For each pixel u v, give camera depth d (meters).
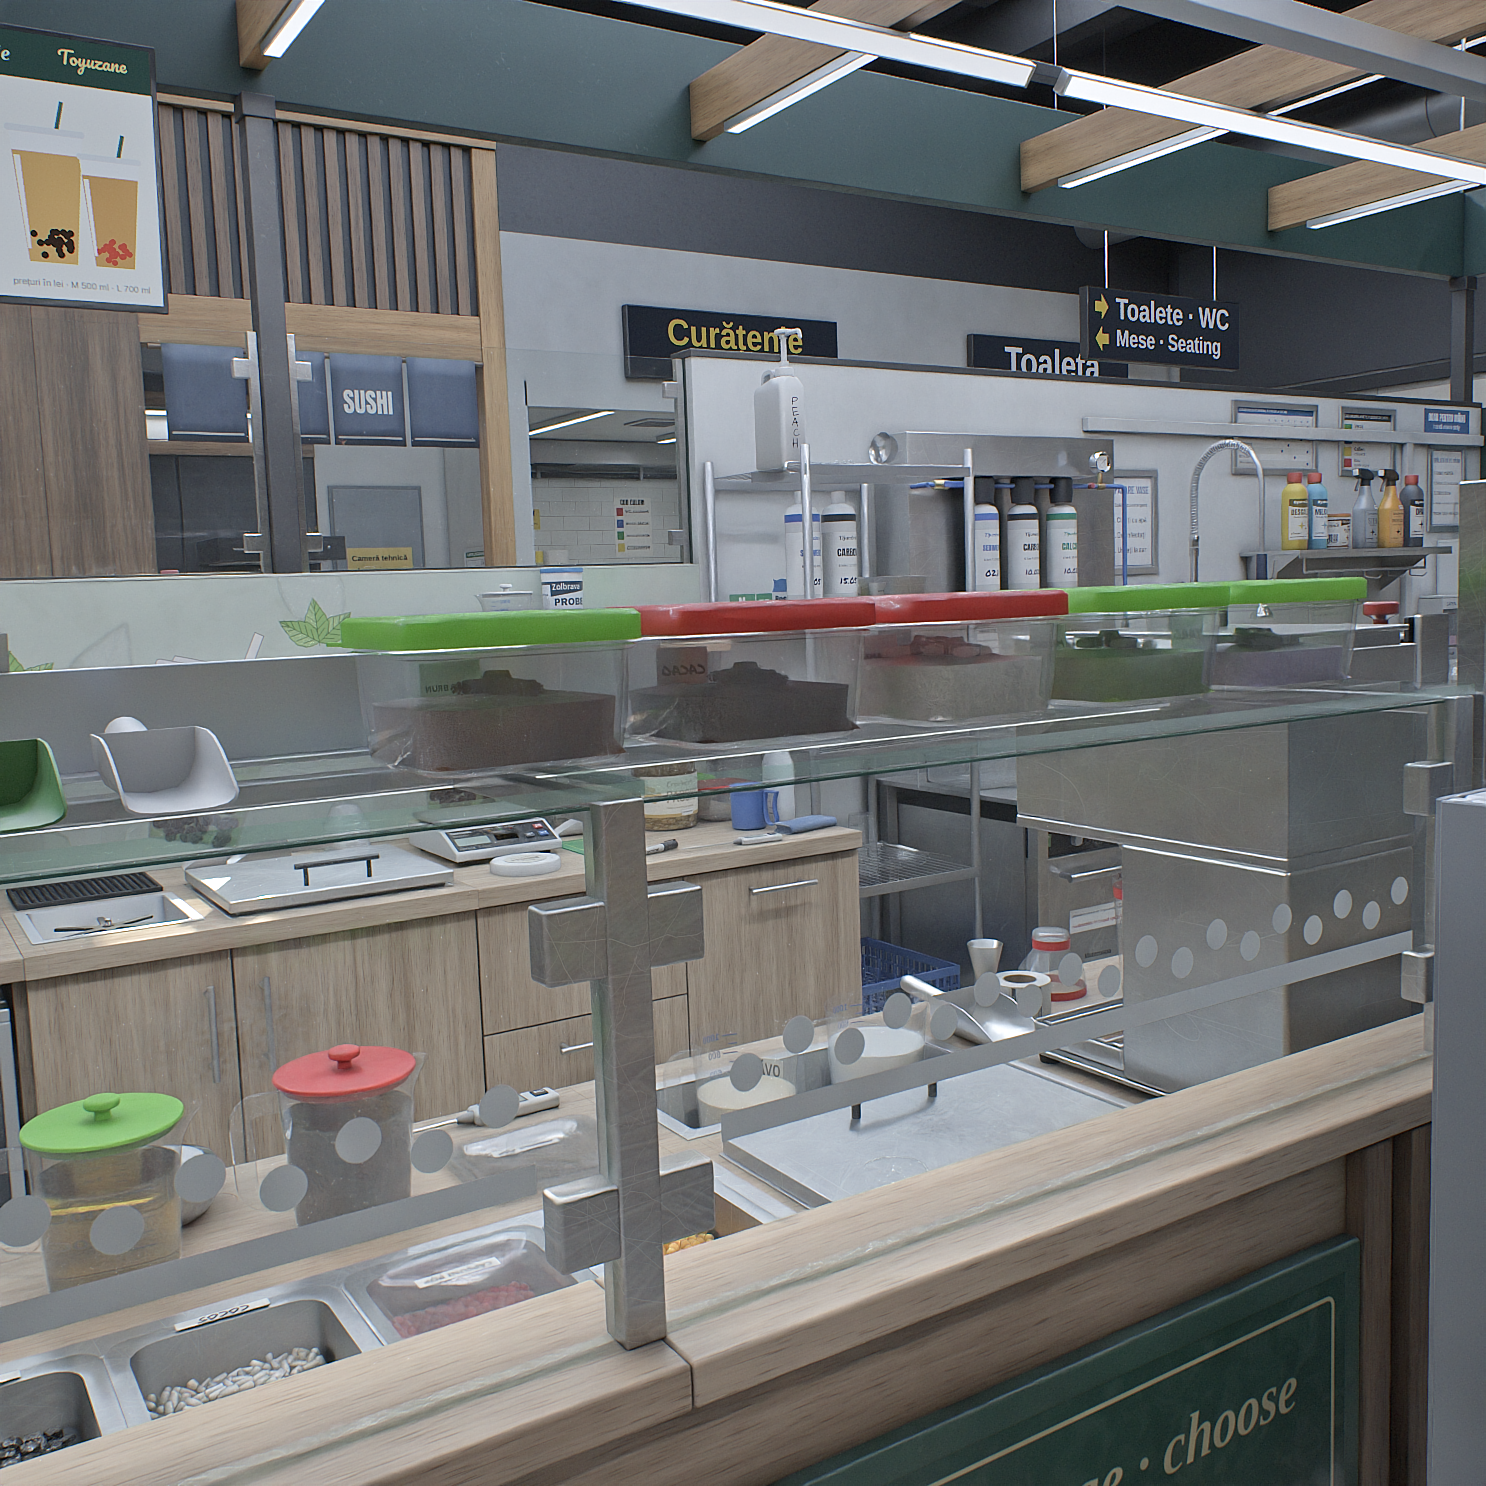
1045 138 4.165
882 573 3.983
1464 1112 0.779
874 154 3.971
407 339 4.976
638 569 3.602
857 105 3.930
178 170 4.560
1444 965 0.781
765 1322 0.768
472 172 5.063
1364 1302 1.050
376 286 4.910
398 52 3.241
